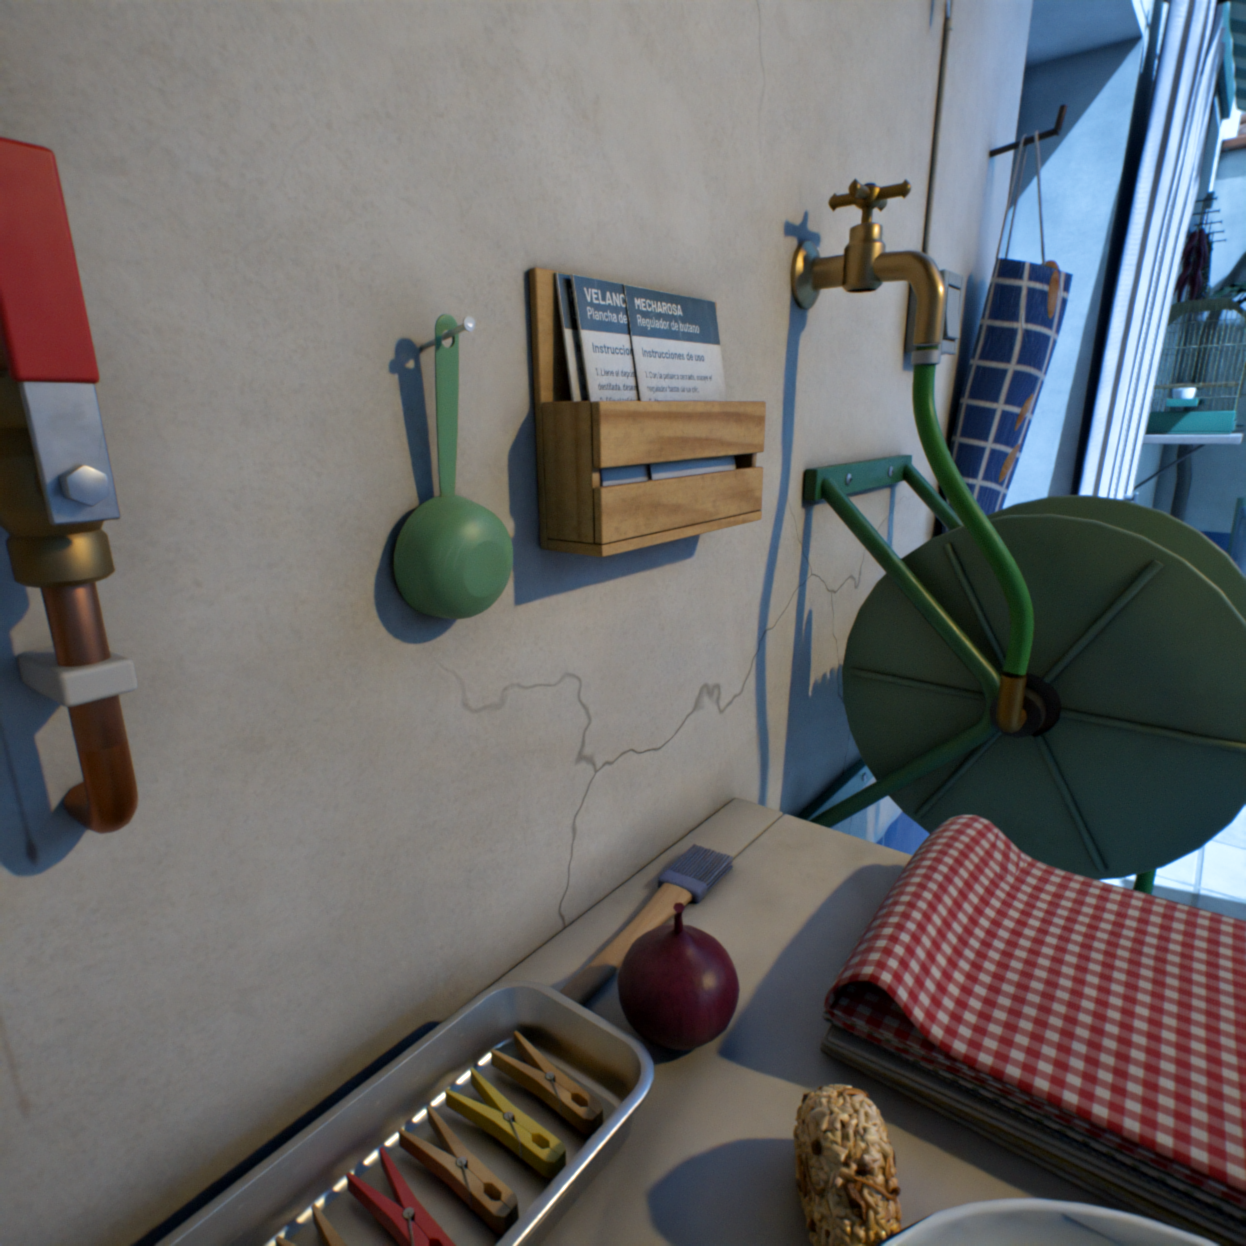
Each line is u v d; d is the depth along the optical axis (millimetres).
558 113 426
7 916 283
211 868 340
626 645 556
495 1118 385
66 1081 308
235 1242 330
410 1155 382
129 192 277
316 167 327
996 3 938
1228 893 2008
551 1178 369
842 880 598
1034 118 1818
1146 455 3241
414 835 428
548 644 490
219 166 298
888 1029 408
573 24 425
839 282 652
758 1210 355
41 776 284
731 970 442
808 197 659
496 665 456
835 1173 317
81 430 226
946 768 760
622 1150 383
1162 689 635
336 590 365
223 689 331
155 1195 345
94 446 229
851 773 961
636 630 563
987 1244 307
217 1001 352
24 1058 295
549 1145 371
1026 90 1816
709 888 585
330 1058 408
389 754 405
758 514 576
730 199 569
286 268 323
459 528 376
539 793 506
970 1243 306
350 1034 415
